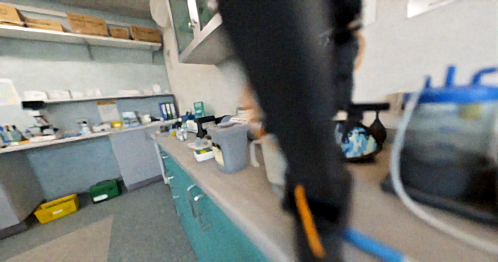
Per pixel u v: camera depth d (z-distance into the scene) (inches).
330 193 6.23
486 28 14.72
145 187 88.94
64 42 79.89
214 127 18.38
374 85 22.16
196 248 37.43
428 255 7.58
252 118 5.01
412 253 7.74
